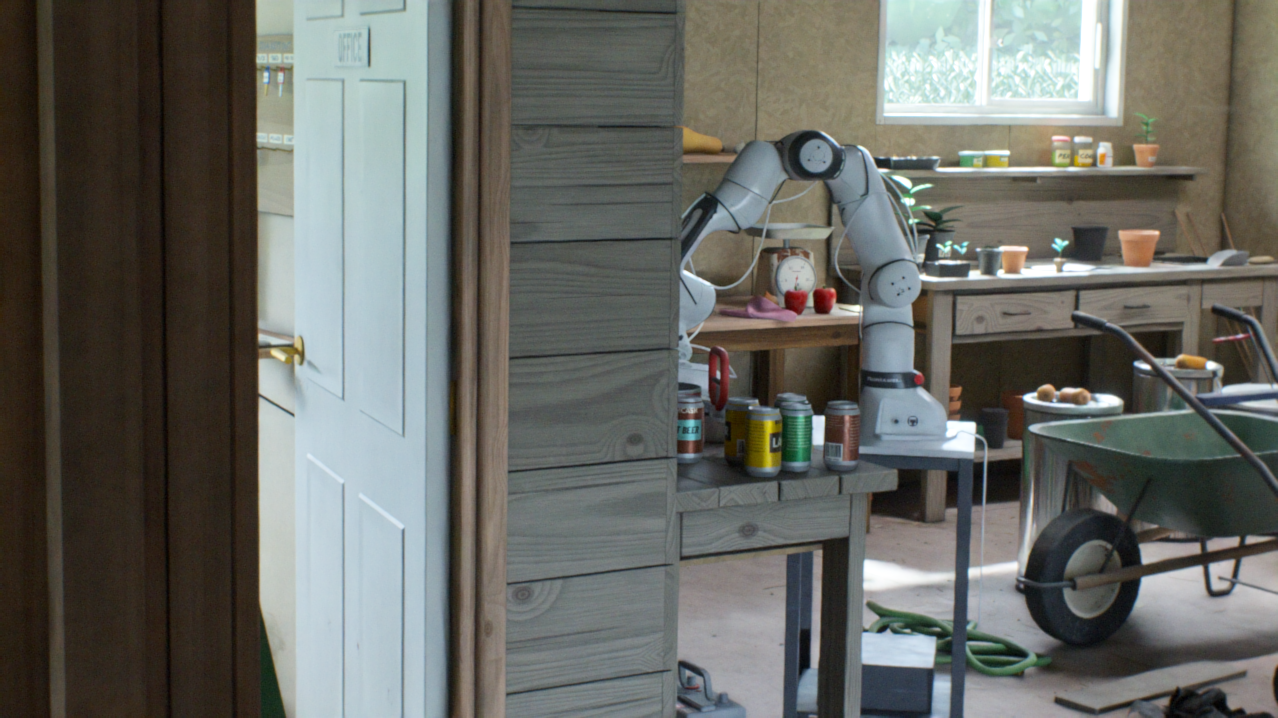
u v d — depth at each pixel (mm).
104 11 727
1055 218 8551
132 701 762
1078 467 6110
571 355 3435
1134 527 7444
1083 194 8614
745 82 7725
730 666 5697
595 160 3411
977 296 7597
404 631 3612
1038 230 8511
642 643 3572
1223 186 9065
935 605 6409
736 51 7688
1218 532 5951
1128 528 5974
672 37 3459
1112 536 5949
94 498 746
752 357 7889
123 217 739
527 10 3315
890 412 4547
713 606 6349
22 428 743
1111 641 6025
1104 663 5792
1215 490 5815
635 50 3426
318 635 4218
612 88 3412
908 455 4430
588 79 3387
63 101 723
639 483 3530
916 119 8151
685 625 6120
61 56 721
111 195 736
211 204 769
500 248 3335
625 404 3497
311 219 4158
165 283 764
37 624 754
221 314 776
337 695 4079
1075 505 6436
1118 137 8715
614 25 3400
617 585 3532
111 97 732
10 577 747
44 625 755
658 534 3562
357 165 3815
